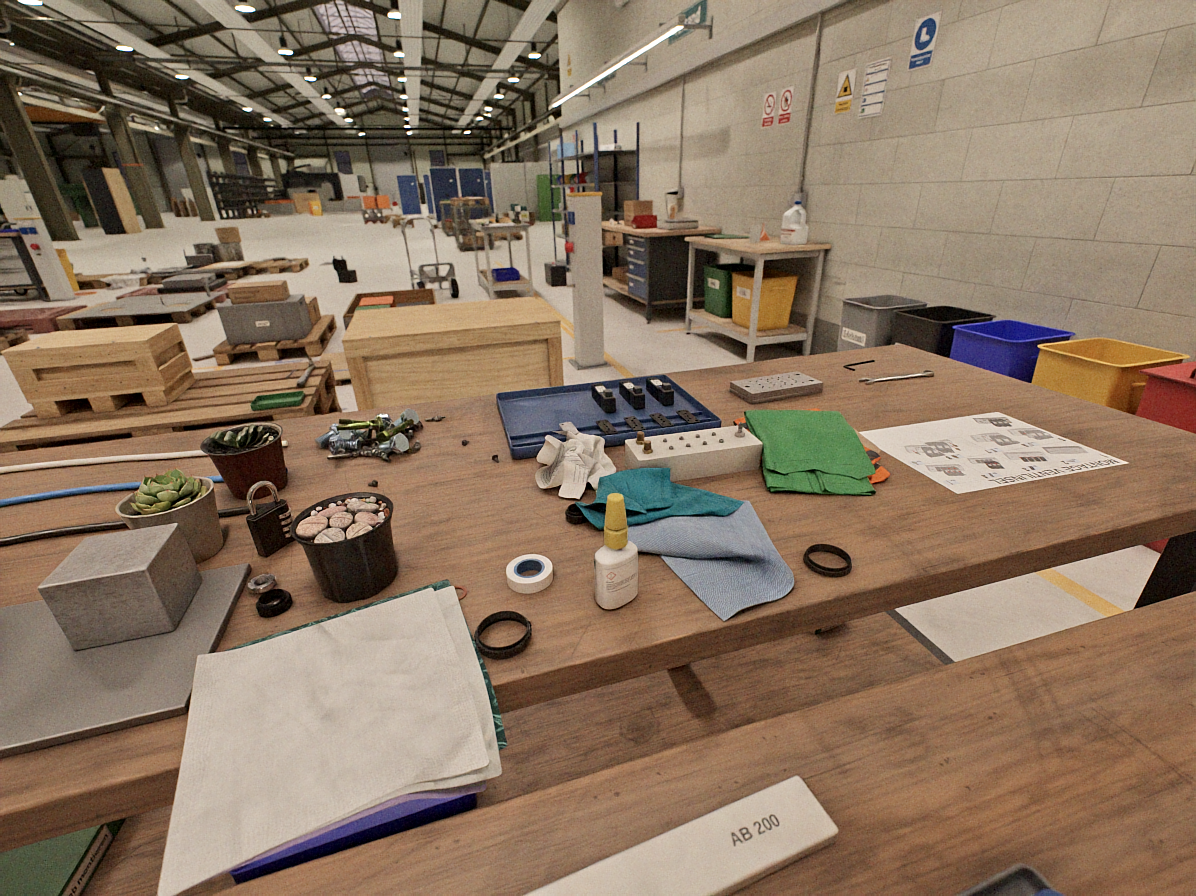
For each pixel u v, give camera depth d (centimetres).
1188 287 216.2
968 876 33.6
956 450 85.0
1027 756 40.3
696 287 566.3
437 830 36.7
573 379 406.1
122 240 1889.3
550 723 119.8
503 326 261.7
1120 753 40.4
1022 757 40.2
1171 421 193.0
